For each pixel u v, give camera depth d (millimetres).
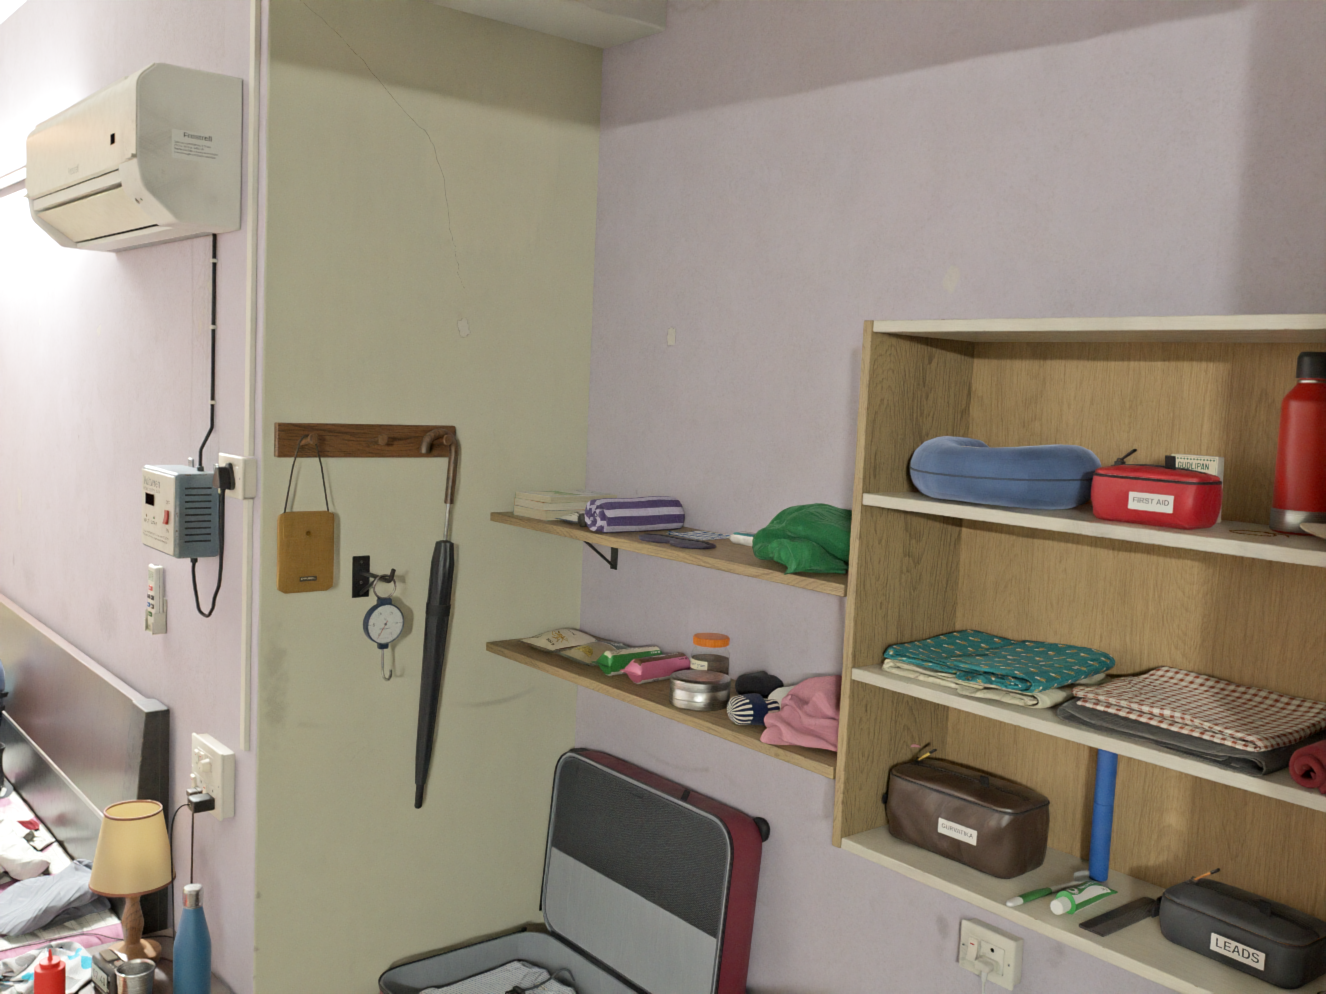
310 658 2551
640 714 2812
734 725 2208
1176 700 1659
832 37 2311
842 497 2319
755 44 2471
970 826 1860
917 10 2156
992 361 2043
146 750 2839
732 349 2545
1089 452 1802
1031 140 1985
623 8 2609
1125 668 1871
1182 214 1793
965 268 2090
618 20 2629
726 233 2550
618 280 2837
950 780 1923
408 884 2757
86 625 3461
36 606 3911
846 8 2282
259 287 2425
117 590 3220
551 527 2591
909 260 2183
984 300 2062
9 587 4203
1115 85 1870
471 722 2820
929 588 2059
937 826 1906
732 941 2436
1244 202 1723
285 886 2568
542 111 2774
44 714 3537
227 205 2467
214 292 2601
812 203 2360
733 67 2522
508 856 2924
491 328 2747
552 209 2818
